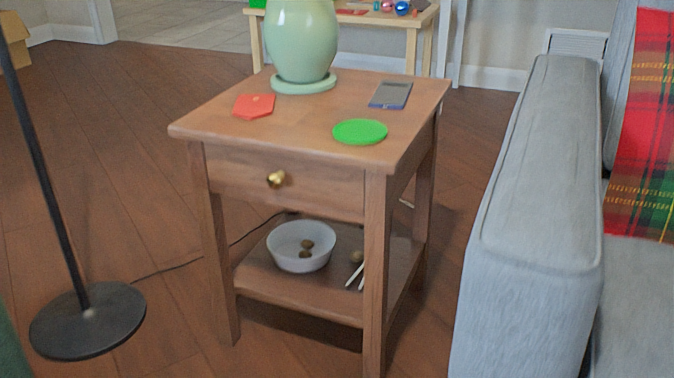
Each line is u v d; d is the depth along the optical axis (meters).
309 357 1.297
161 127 2.492
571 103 0.996
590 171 0.801
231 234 1.744
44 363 1.295
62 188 2.020
